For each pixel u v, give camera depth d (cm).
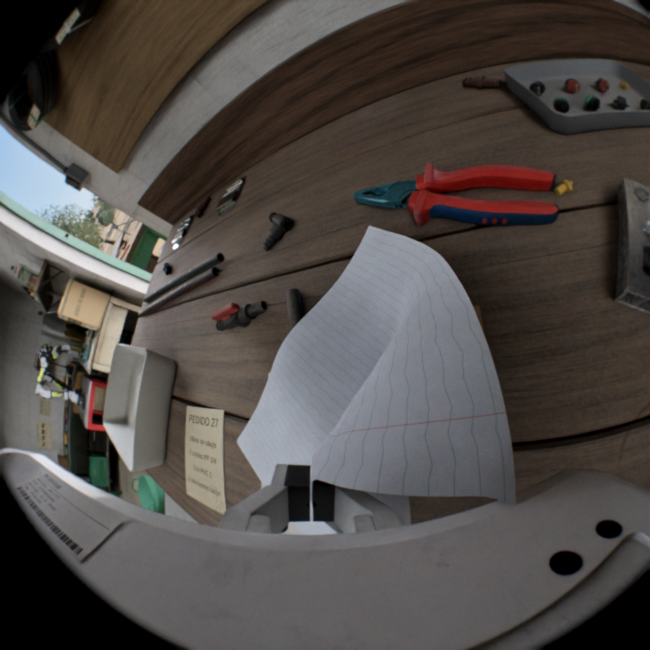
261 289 28.2
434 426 6.8
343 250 24.3
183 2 14.8
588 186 14.8
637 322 10.2
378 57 27.6
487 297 16.1
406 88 32.3
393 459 6.4
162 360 29.5
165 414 27.9
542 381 12.4
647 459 6.5
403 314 16.5
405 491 5.5
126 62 20.2
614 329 11.0
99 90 22.2
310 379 18.3
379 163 27.4
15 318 130.7
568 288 13.5
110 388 36.0
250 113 35.7
